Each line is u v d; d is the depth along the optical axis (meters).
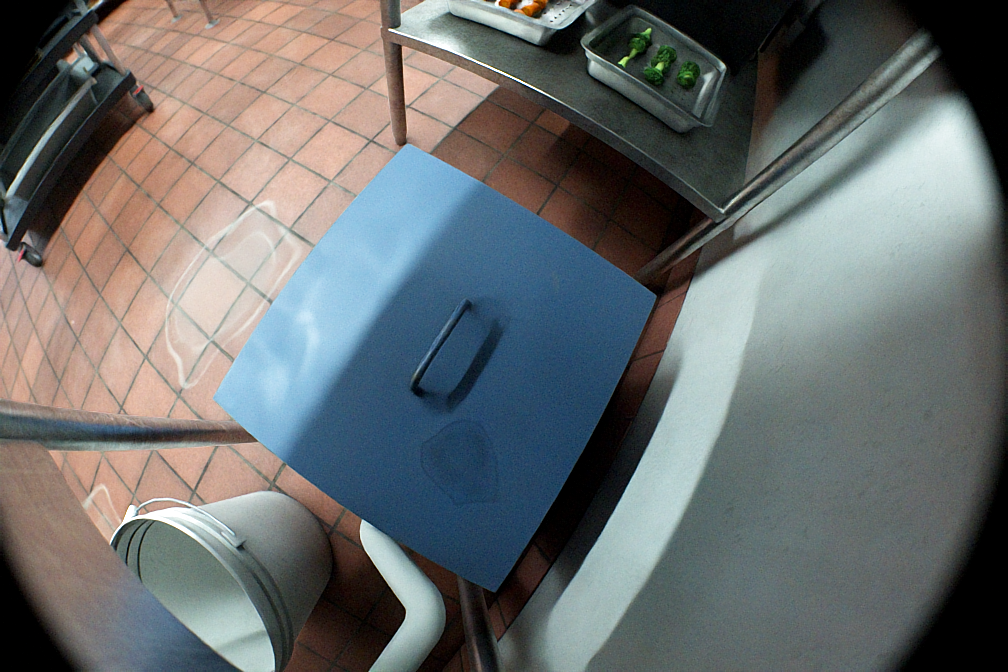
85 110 0.571
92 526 0.126
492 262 0.473
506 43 0.543
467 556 0.387
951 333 0.128
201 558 0.497
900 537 0.112
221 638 0.386
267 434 0.388
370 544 0.405
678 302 0.741
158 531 0.378
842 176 0.337
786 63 0.645
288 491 0.657
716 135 0.564
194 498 0.613
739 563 0.249
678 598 0.287
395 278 0.452
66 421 0.178
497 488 0.411
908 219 0.201
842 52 0.364
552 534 0.648
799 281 0.377
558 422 0.438
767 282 0.453
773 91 0.688
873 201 0.264
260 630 0.460
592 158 0.940
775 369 0.356
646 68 0.544
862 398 0.211
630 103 0.543
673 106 0.489
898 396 0.171
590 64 0.520
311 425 0.399
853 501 0.172
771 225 0.503
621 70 0.477
